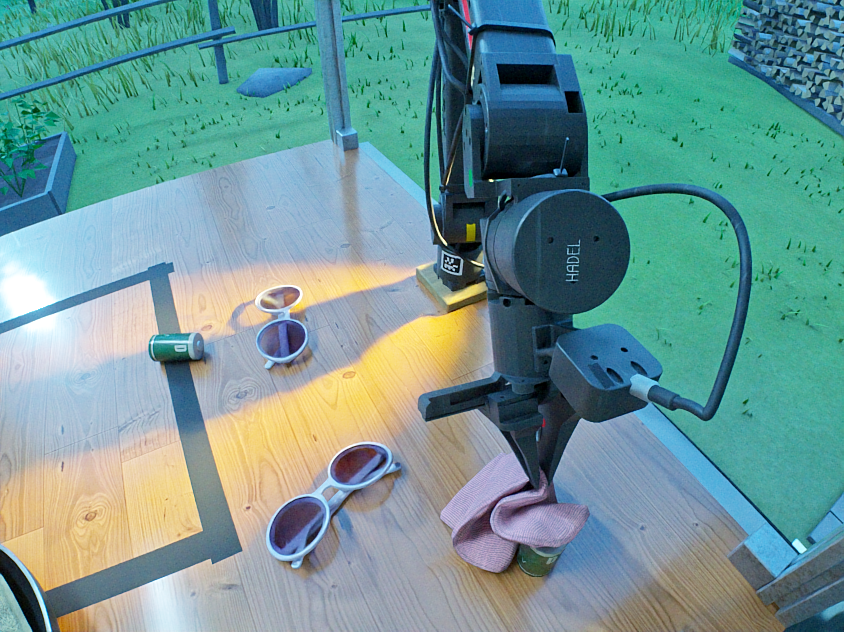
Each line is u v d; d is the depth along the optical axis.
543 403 0.326
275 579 0.384
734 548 0.391
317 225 0.776
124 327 0.607
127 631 0.344
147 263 0.711
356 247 0.729
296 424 0.499
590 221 0.224
